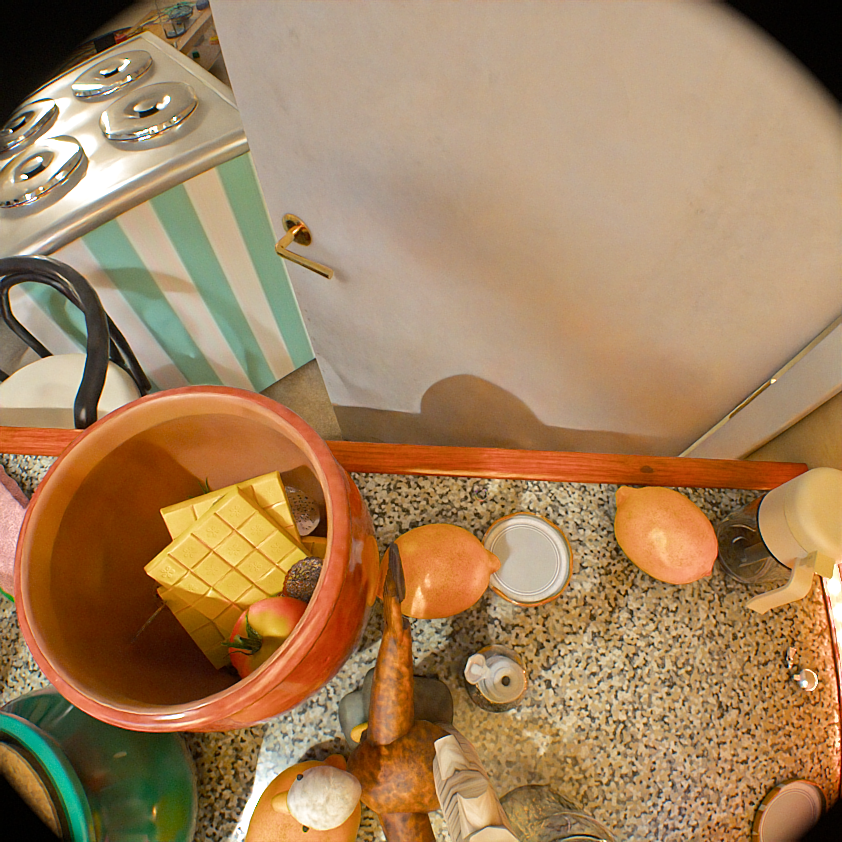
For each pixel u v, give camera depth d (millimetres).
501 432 996
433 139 515
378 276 781
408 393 1077
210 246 1077
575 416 811
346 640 253
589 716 371
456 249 641
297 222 761
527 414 886
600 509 447
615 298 568
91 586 278
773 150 344
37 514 225
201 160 905
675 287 509
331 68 496
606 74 369
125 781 246
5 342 1787
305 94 544
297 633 205
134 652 292
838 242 370
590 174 456
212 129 943
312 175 661
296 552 320
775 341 490
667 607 409
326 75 507
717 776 350
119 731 266
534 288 625
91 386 585
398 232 671
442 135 505
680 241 462
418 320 824
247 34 502
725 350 538
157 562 281
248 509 297
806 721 366
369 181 617
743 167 370
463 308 735
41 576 221
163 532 350
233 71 562
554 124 432
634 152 414
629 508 396
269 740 358
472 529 436
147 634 315
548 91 408
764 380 539
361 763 243
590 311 606
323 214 722
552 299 624
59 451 454
